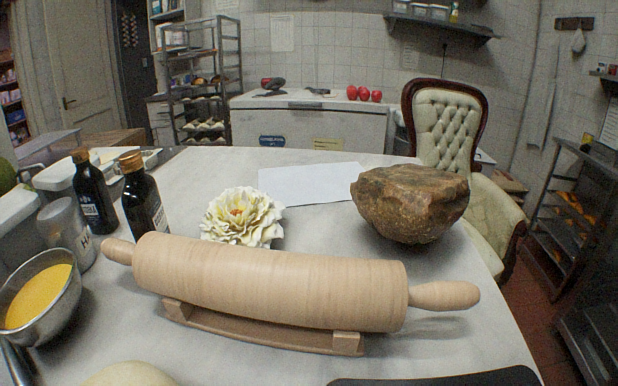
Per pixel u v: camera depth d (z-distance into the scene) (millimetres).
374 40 1841
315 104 1457
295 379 185
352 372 190
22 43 1095
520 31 1536
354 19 1786
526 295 1173
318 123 1541
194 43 1862
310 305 185
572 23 1055
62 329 160
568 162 1294
